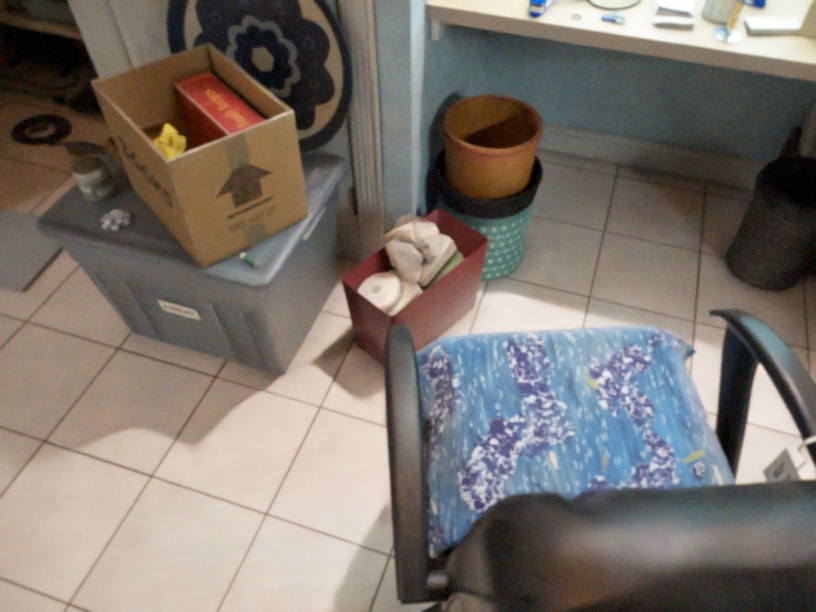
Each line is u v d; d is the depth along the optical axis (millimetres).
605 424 1035
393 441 852
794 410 896
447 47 1793
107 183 1596
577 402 1061
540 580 476
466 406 1048
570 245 2161
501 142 1959
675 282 2056
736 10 1373
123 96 1470
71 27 2340
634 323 1948
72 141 2507
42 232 1548
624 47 1443
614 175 2402
